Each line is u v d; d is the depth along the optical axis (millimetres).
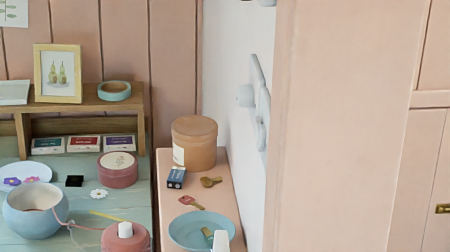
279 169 840
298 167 823
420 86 2150
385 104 796
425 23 2057
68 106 1893
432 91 2145
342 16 743
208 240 1222
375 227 873
